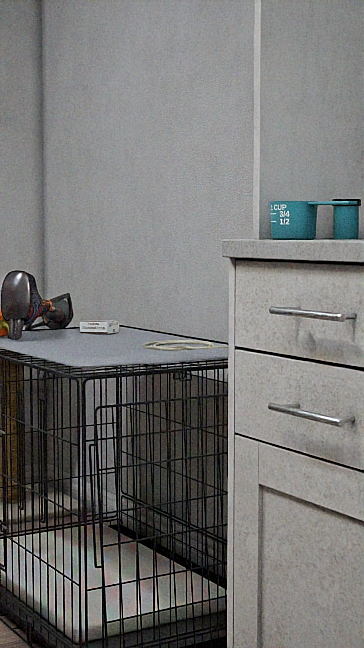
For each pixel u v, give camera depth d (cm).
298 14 174.9
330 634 155.5
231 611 177.4
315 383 154.7
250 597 172.2
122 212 310.5
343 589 152.4
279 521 165.5
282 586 165.6
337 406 150.5
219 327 267.5
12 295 255.4
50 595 242.2
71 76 336.6
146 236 298.5
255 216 174.6
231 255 169.9
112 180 315.1
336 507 151.8
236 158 257.4
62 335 271.4
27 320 257.5
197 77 271.2
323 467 154.0
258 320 166.7
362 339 145.2
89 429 336.8
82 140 331.7
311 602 159.2
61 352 232.7
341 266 148.4
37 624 234.7
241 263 170.1
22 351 234.5
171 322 288.4
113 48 310.8
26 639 229.0
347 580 151.6
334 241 147.3
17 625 237.2
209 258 270.1
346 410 148.8
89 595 242.2
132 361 212.5
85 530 201.0
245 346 170.2
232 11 256.0
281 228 165.8
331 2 178.4
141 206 300.2
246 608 173.4
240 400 172.1
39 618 219.5
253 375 168.6
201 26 268.4
